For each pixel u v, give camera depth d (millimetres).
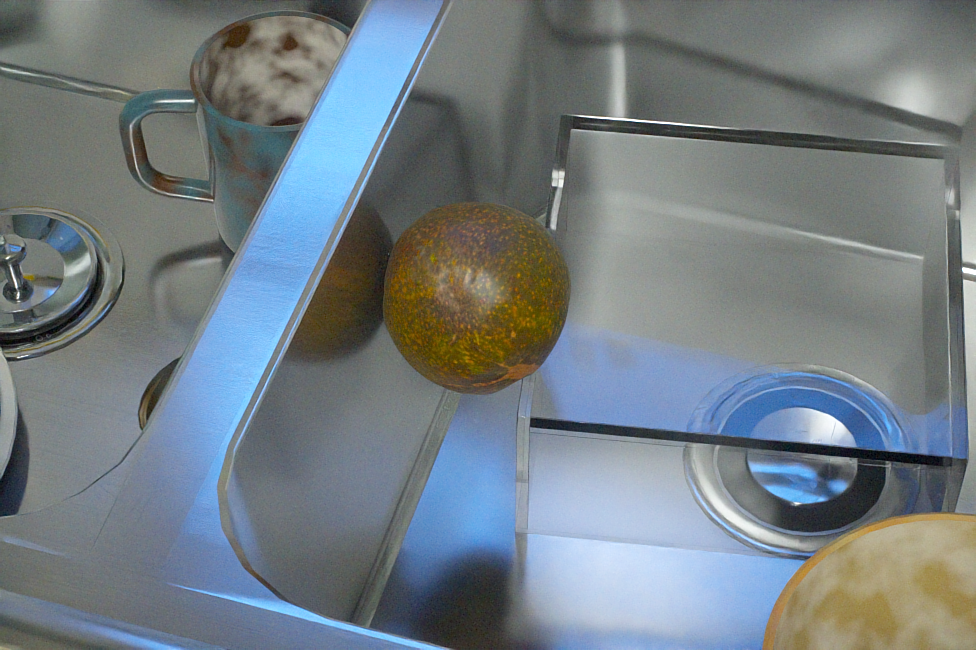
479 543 893
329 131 797
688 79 967
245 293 742
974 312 978
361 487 844
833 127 961
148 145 1056
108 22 1050
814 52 936
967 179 959
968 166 954
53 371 958
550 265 794
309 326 748
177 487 686
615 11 951
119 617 653
